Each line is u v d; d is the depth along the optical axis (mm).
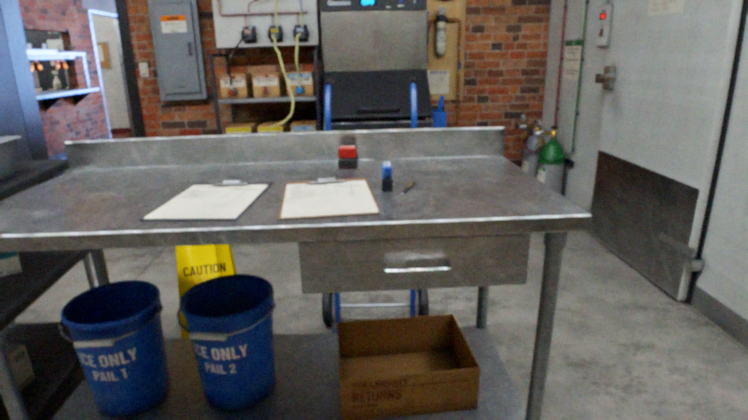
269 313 1319
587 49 3291
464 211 1043
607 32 2968
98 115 7035
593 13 3176
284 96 3595
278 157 1562
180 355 1624
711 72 2038
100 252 1592
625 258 2812
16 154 3869
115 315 1459
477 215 1016
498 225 1000
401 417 1326
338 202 1115
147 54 3845
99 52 8213
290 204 1108
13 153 1530
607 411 1642
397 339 1591
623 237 2828
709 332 2083
